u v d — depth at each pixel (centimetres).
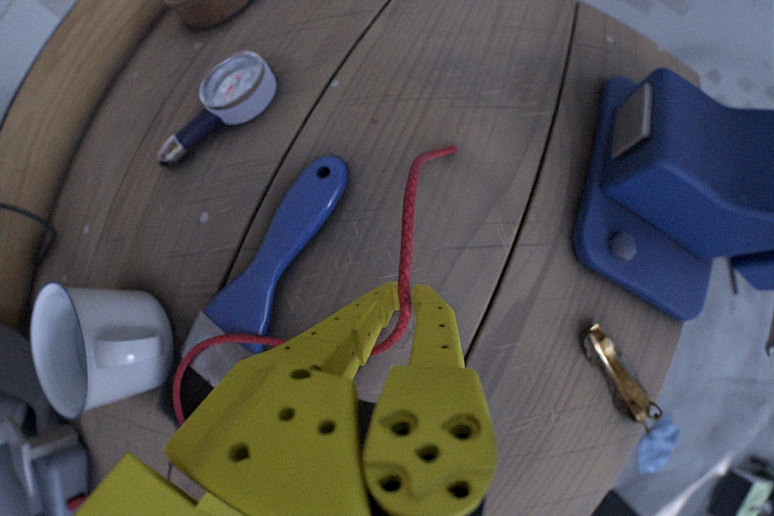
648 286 14.2
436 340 8.1
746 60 36.7
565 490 14.9
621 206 14.8
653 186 11.3
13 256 18.0
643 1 49.1
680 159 9.2
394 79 18.4
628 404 14.3
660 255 14.2
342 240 17.8
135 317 15.3
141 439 18.2
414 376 5.5
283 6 20.3
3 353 12.7
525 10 18.0
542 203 16.7
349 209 17.9
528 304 16.4
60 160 20.6
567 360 15.8
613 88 15.4
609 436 14.9
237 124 19.3
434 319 9.0
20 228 18.2
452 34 18.4
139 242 19.5
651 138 10.3
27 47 11.2
